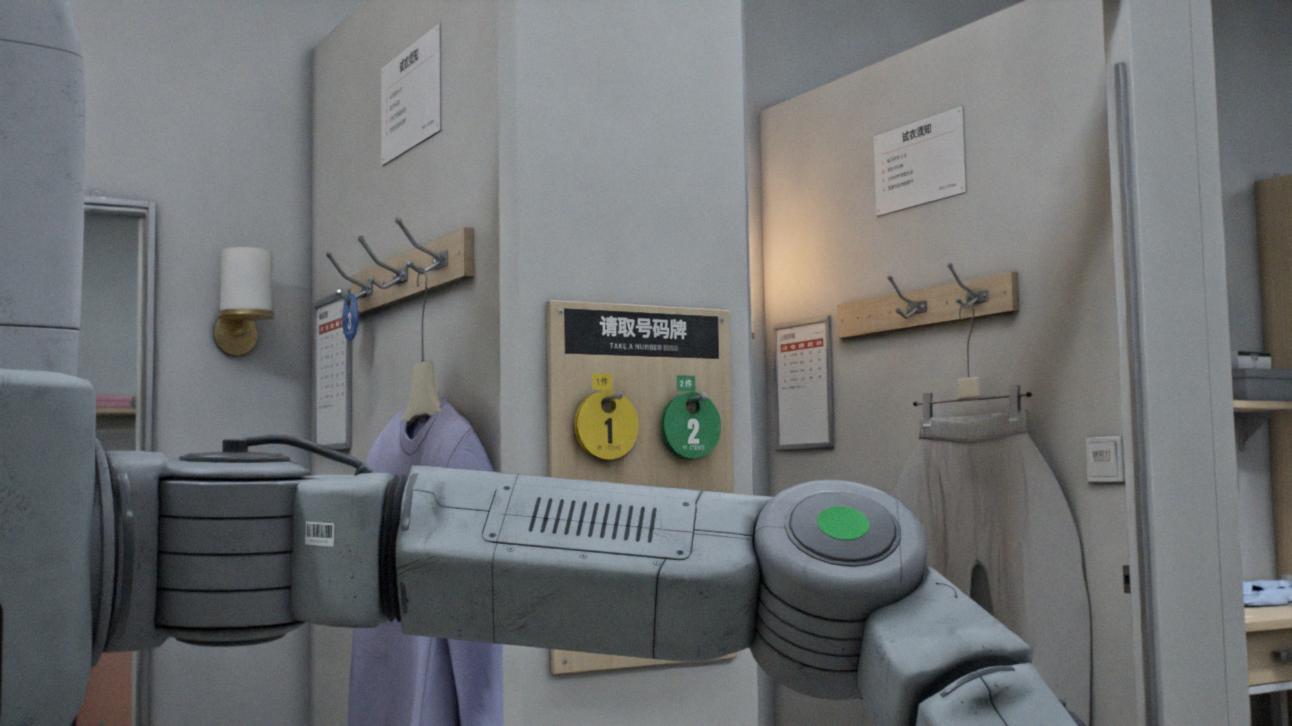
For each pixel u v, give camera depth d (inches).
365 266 107.93
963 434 114.41
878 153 128.48
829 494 32.56
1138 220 94.63
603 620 31.82
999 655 29.34
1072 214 108.02
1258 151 186.33
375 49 107.39
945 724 28.12
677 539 31.88
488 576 31.48
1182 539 93.88
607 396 71.50
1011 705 28.25
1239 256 182.49
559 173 72.70
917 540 31.41
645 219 75.06
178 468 32.01
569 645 32.39
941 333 120.55
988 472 112.41
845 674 31.55
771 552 31.07
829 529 31.41
